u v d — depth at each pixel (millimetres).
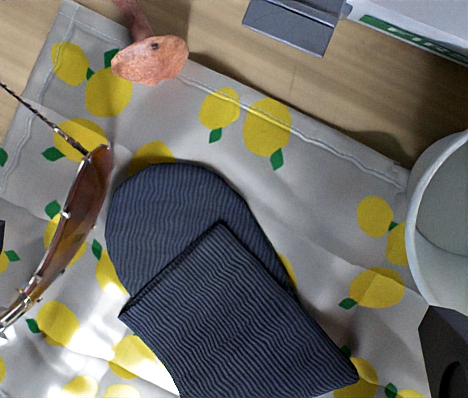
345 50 357
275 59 360
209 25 360
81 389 394
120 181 373
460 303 296
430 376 106
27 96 373
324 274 366
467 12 252
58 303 386
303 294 370
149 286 377
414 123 360
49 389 388
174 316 378
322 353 364
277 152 366
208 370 373
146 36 345
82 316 380
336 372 363
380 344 379
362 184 359
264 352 369
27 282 390
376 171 357
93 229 377
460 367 100
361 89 359
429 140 360
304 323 366
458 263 349
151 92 366
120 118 371
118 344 390
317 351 365
